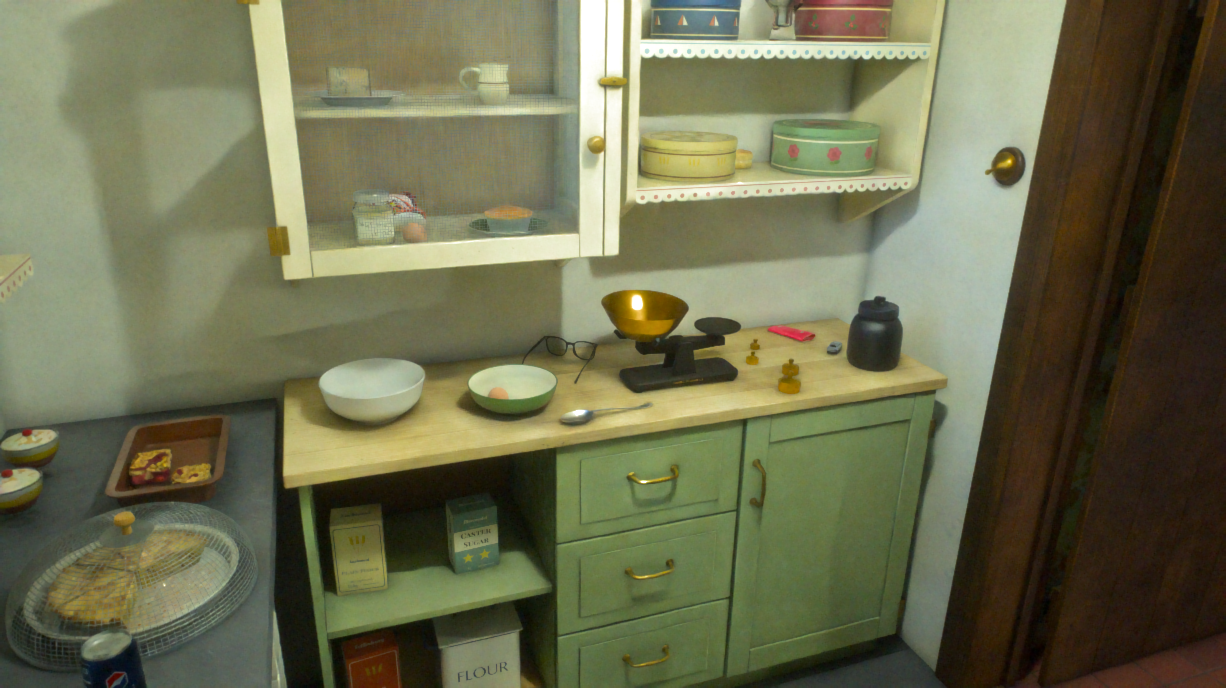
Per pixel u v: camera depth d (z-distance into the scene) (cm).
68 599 109.4
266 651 112.7
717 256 215.9
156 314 174.4
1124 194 174.0
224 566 129.2
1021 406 187.0
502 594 179.4
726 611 200.0
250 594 123.8
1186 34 179.4
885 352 196.4
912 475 205.2
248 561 131.4
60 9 151.5
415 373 175.8
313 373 190.0
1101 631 220.0
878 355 196.6
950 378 207.5
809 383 191.6
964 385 203.2
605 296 187.9
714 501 187.1
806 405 184.7
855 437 195.2
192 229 171.2
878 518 207.1
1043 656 218.0
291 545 202.5
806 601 208.3
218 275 176.0
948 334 206.5
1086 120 165.2
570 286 204.5
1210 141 172.1
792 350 211.3
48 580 122.0
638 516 181.2
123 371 176.0
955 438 208.1
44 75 154.0
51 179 159.9
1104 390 209.9
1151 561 216.5
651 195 174.4
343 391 174.4
